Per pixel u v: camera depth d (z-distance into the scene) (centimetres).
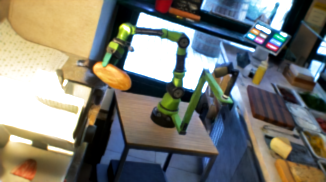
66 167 139.8
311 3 349.9
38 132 122.7
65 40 242.3
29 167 132.8
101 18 253.2
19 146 141.6
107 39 366.1
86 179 275.0
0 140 129.9
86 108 141.8
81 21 236.8
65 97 137.5
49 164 138.4
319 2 349.3
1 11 221.5
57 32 240.0
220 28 353.4
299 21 357.3
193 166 331.2
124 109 228.5
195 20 348.5
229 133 269.2
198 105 394.9
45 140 131.2
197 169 329.2
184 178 312.4
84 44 243.4
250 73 298.6
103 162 297.4
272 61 361.3
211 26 349.0
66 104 140.0
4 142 136.1
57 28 238.9
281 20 356.2
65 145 131.4
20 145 142.2
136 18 357.7
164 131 221.3
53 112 146.7
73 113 148.3
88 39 241.9
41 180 130.3
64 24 237.7
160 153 332.4
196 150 214.6
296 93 298.3
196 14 348.6
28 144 143.7
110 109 248.9
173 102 221.3
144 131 214.5
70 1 231.4
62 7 233.0
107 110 276.9
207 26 344.6
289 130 238.5
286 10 351.9
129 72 383.8
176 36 202.7
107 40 366.5
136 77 384.7
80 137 152.5
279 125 237.7
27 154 139.2
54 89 149.4
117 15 355.8
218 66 165.8
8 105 145.9
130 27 195.4
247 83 287.7
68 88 150.7
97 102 154.2
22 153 138.9
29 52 223.5
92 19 236.2
